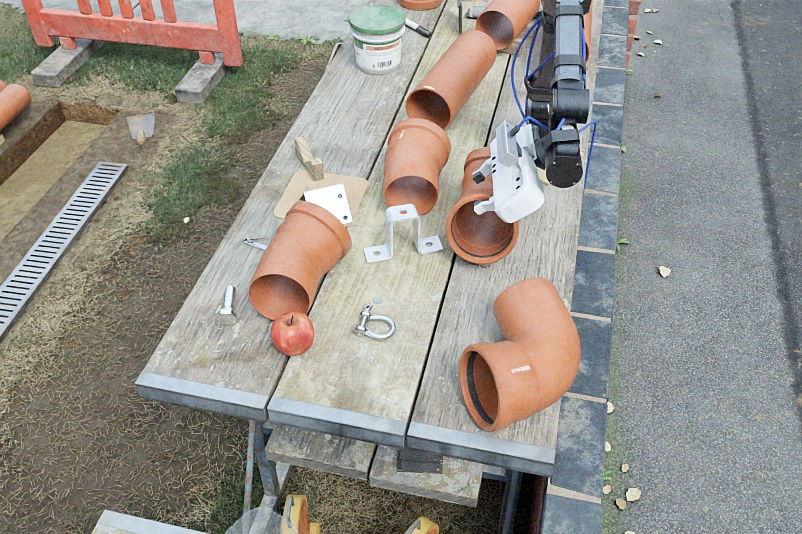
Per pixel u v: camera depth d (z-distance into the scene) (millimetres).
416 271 1454
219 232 2746
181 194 2888
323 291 1418
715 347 2333
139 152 3104
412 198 1605
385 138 1794
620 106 2339
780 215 2780
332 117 1843
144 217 2801
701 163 3014
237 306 1392
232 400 1240
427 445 1196
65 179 2981
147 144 3146
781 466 2034
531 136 1377
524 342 1183
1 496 1996
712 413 2159
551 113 1244
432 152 1564
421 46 2095
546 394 1150
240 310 1385
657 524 1919
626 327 2396
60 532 1922
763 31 3804
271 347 1321
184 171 3007
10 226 2930
